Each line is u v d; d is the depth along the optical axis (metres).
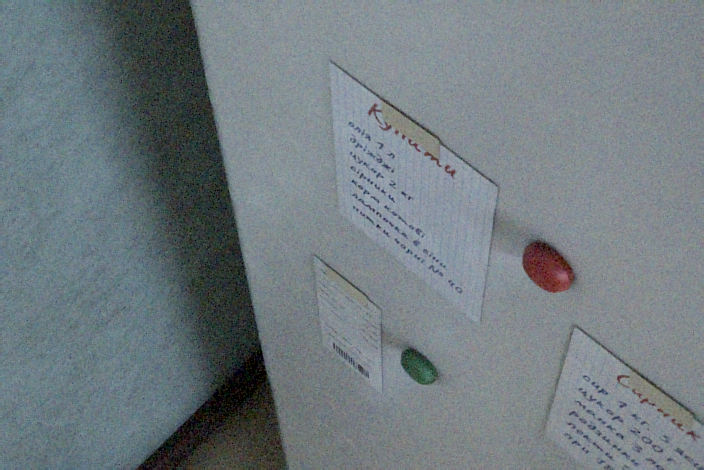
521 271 0.660
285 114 0.738
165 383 1.650
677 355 0.603
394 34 0.586
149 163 1.292
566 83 0.515
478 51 0.546
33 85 1.076
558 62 0.509
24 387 1.377
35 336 1.329
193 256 1.491
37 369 1.375
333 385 1.048
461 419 0.882
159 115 1.252
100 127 1.188
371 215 0.747
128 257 1.376
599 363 0.666
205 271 1.539
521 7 0.502
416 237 0.722
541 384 0.741
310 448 1.255
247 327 1.743
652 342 0.612
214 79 0.779
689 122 0.476
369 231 0.765
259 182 0.845
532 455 0.831
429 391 0.889
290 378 1.128
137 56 1.164
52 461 1.539
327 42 0.639
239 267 1.606
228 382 1.804
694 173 0.495
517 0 0.500
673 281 0.560
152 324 1.518
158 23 1.157
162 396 1.668
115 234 1.326
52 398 1.441
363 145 0.689
